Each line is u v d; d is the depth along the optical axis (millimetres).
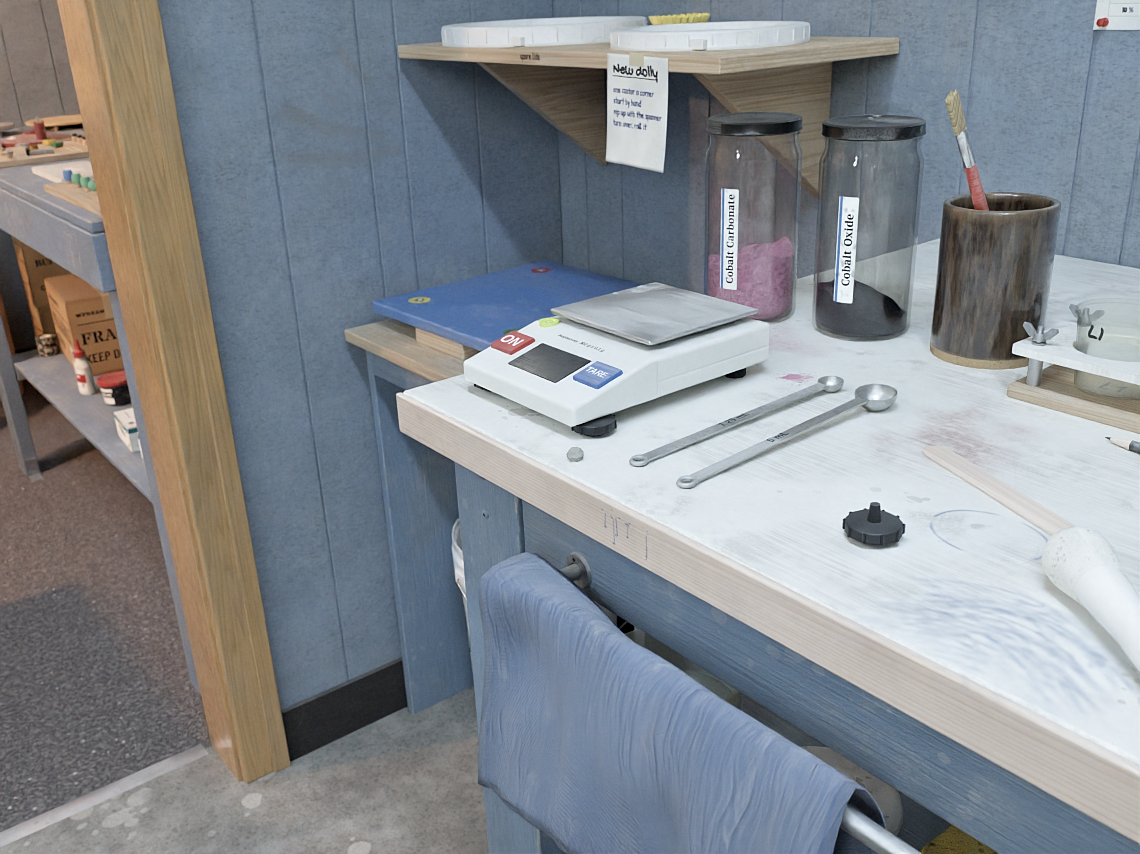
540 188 1812
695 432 757
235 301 1537
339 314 1645
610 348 799
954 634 516
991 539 600
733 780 582
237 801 1729
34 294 3448
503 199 1772
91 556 2513
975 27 1180
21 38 3456
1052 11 1109
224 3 1413
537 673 740
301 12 1479
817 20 1338
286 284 1577
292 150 1526
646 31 1218
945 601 543
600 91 1672
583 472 703
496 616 746
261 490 1647
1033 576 562
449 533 1851
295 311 1601
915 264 1157
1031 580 558
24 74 3489
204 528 1588
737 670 671
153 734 1896
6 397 2862
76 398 2578
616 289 1629
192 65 1410
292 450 1661
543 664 729
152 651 2138
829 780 541
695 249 1618
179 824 1687
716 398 816
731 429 759
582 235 1826
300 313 1604
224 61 1434
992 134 1196
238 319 1547
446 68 1640
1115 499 638
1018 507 628
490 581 738
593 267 1825
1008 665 492
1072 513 624
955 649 505
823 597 552
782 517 634
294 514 1695
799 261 1465
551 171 1816
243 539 1628
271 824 1678
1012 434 731
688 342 803
